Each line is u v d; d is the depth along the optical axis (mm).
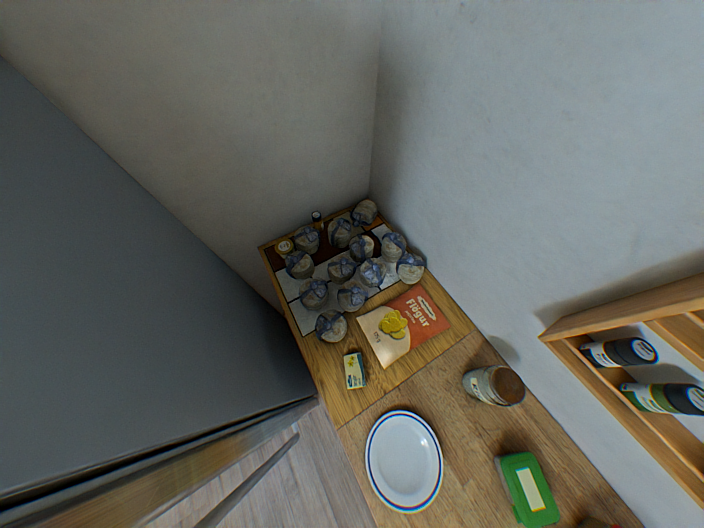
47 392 192
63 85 399
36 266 232
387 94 681
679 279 321
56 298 236
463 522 560
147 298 368
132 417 251
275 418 624
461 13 413
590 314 409
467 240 661
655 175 299
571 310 481
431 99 553
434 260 863
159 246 480
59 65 381
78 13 354
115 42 393
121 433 232
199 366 411
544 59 343
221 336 551
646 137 291
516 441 642
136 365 288
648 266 344
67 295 248
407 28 523
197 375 394
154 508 229
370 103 744
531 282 536
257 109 587
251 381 589
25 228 239
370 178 1023
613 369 436
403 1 501
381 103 724
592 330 372
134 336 307
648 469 486
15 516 155
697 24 229
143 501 223
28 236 239
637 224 334
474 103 466
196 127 549
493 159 484
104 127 466
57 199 295
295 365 1193
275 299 1467
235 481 1246
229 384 479
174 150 561
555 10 311
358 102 719
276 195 832
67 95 410
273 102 594
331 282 897
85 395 218
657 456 371
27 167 275
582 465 615
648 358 351
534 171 425
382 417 655
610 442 540
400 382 719
